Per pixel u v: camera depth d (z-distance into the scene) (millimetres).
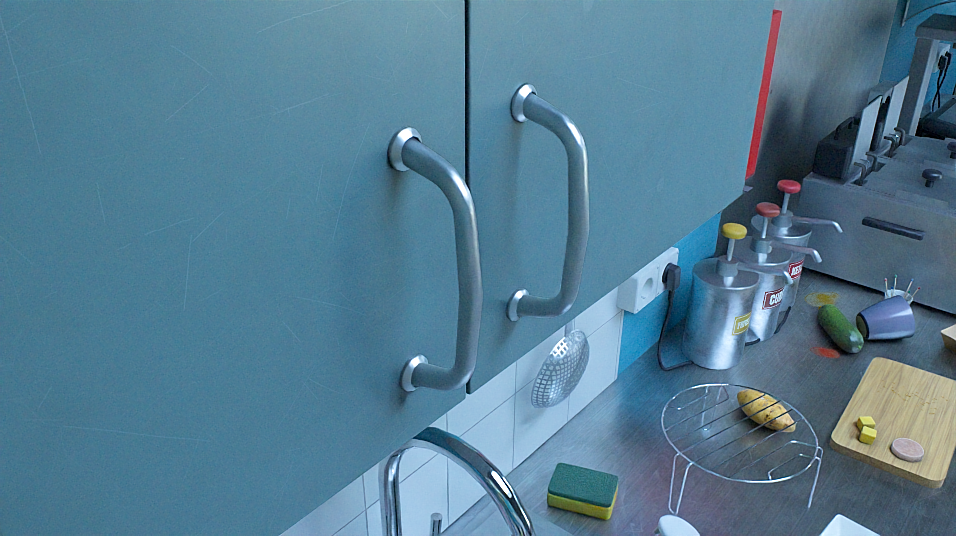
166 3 274
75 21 253
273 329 358
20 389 276
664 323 1466
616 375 1486
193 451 344
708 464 1299
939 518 1199
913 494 1242
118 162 278
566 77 477
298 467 399
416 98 384
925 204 1651
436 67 388
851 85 2120
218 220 318
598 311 1344
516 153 461
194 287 319
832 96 2018
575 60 479
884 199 1679
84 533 314
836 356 1561
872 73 2247
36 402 282
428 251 427
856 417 1377
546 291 537
